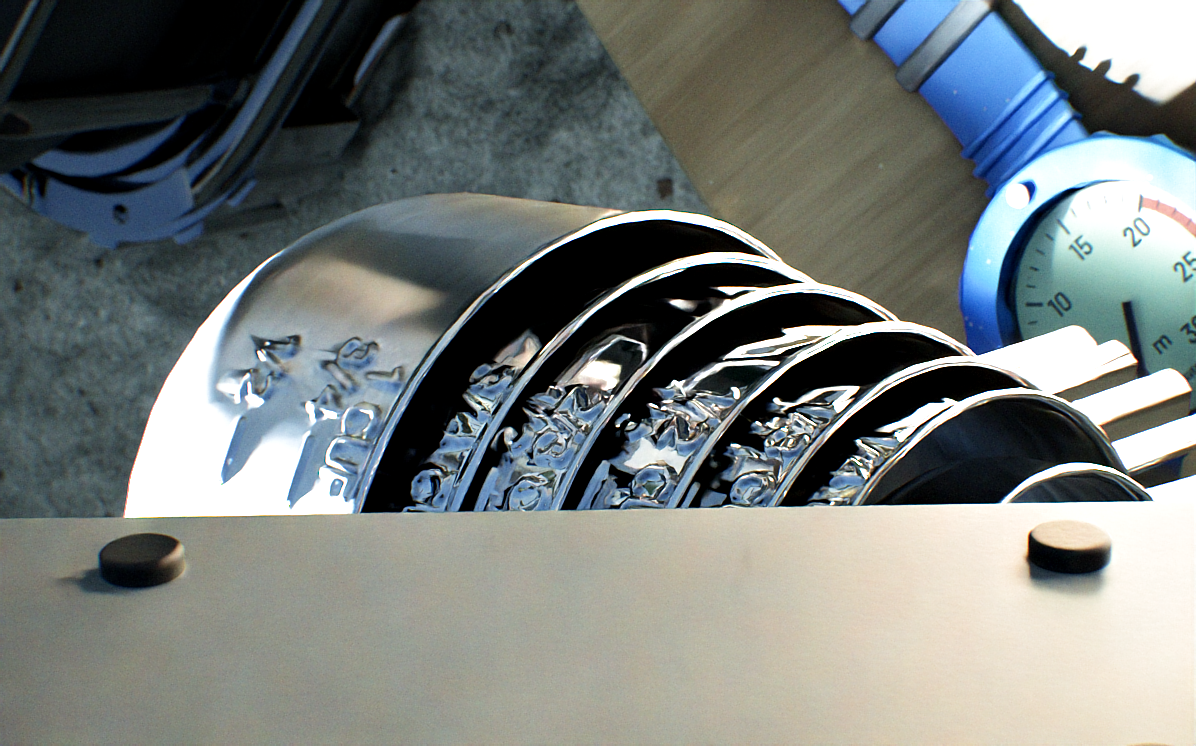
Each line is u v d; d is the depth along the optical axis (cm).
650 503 25.5
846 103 53.9
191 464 28.7
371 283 28.7
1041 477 25.3
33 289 171.1
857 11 52.9
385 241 29.5
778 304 29.8
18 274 171.6
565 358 27.2
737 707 17.5
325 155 152.2
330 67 155.4
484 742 17.2
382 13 150.4
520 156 149.2
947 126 52.8
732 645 18.4
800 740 17.1
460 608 19.0
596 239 32.3
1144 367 49.3
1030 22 51.5
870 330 27.0
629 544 20.0
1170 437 31.6
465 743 17.1
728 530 20.2
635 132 144.9
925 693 17.7
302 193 152.9
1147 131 50.6
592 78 145.9
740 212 55.6
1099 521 20.2
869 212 54.0
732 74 55.2
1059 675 17.9
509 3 148.0
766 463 25.4
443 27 150.7
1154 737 17.1
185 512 28.6
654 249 29.4
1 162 137.0
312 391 27.9
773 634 18.5
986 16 51.7
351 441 27.1
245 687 17.9
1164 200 48.7
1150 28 50.3
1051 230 50.0
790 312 28.3
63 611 19.0
